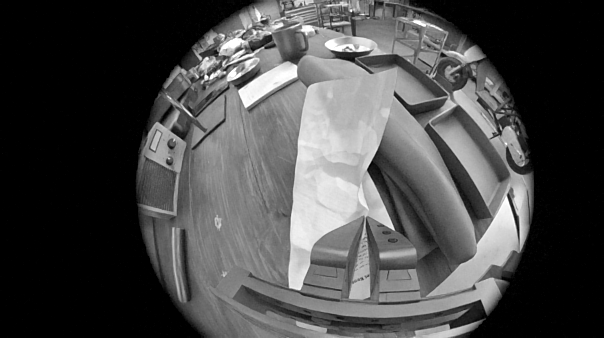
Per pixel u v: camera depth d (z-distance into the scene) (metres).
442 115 0.167
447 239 0.104
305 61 0.171
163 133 0.159
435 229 0.117
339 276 0.061
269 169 0.189
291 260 0.141
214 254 0.159
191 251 0.162
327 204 0.160
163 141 0.161
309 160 0.166
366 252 0.147
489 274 0.192
